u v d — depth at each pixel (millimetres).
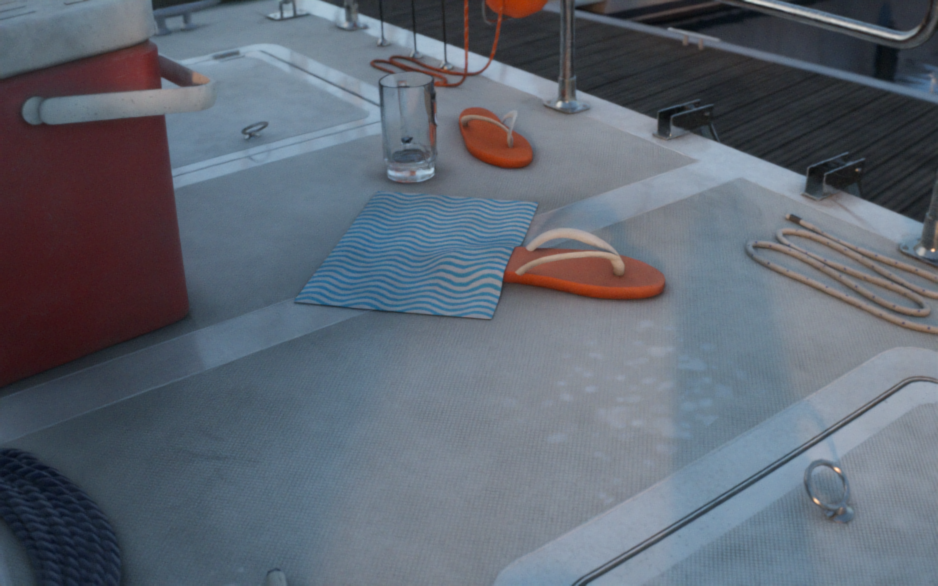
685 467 875
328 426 950
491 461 896
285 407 979
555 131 1633
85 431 949
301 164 1543
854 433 906
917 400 945
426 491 863
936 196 1169
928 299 1117
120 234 1040
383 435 935
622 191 1412
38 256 989
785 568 758
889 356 1017
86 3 944
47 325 1025
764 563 765
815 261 1193
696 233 1287
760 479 867
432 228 1320
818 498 801
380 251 1266
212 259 1268
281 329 1110
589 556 785
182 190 1472
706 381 993
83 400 996
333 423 954
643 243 1267
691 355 1036
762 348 1042
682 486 854
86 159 982
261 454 914
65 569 760
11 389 1016
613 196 1398
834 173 1363
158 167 1039
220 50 2167
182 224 1365
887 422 917
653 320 1101
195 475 888
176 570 781
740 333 1070
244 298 1175
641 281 1147
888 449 881
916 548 766
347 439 931
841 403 949
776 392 971
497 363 1037
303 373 1031
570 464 888
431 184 1455
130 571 780
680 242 1266
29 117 920
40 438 940
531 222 1331
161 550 802
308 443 927
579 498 847
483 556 790
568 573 769
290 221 1360
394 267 1227
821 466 867
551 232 1212
